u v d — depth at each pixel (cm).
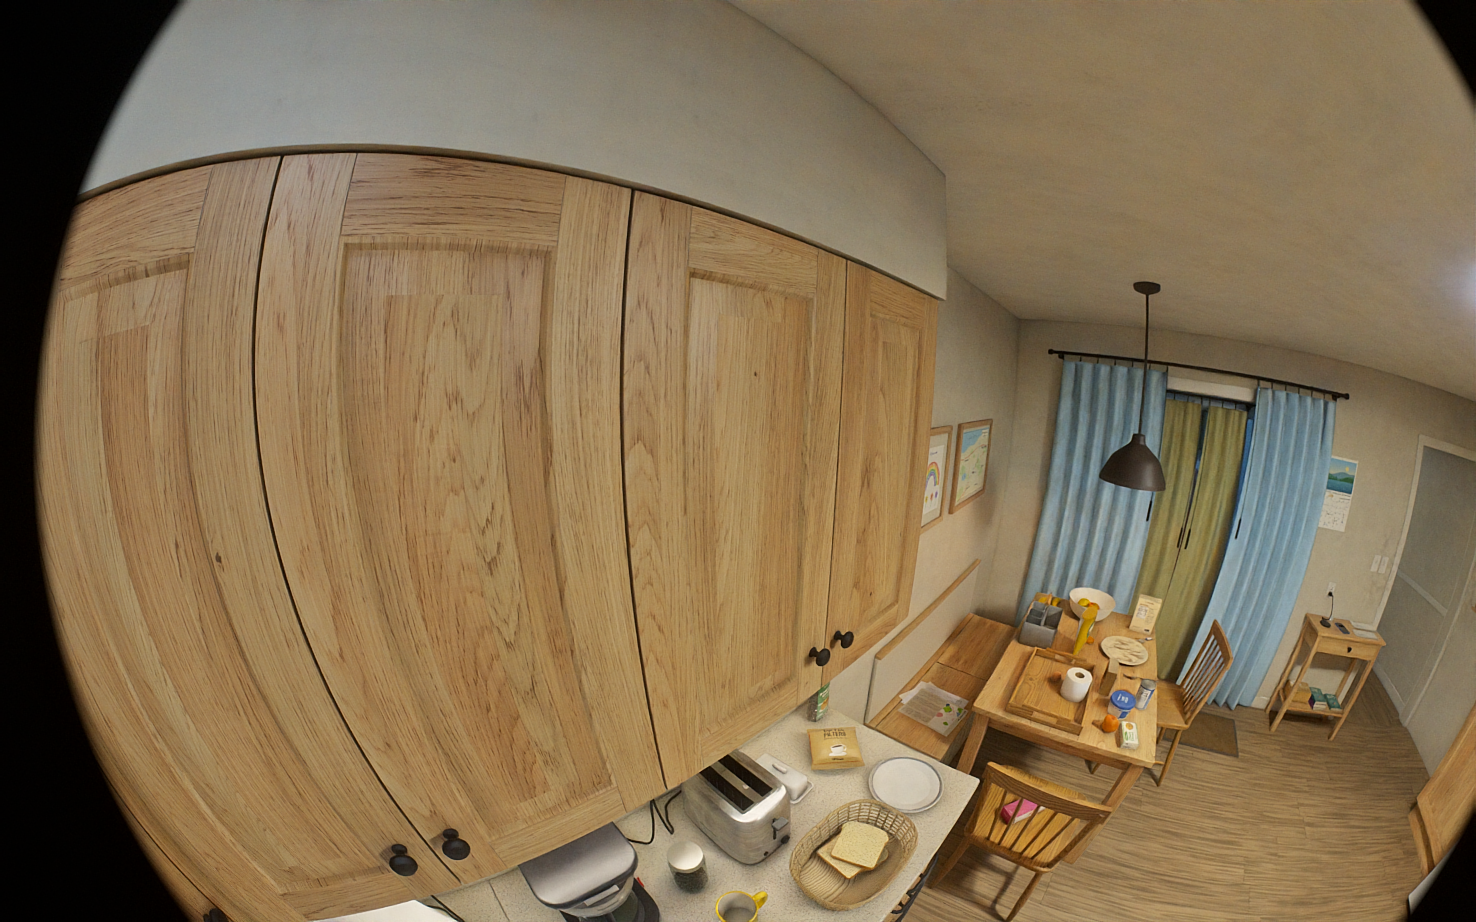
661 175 36.3
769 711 64.8
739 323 49.0
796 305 56.6
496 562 31.5
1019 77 44.3
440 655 27.2
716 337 46.9
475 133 22.2
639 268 38.0
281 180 11.2
